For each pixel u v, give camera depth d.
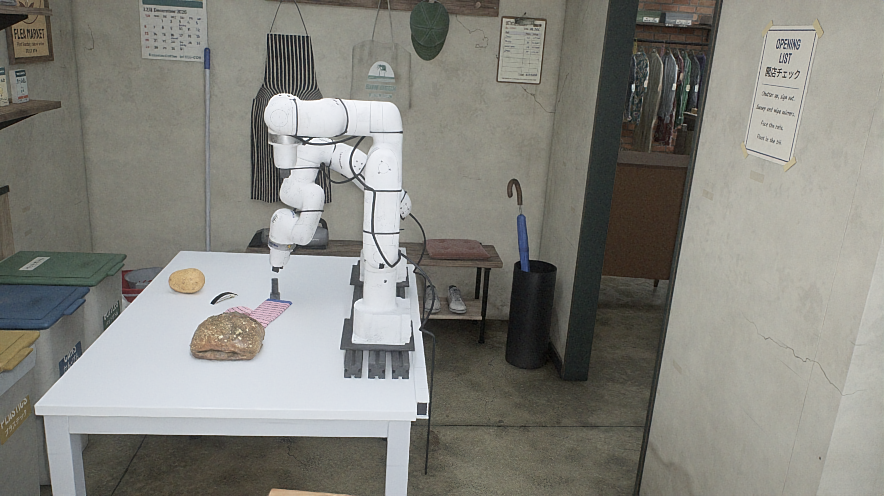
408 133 3.502
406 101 3.385
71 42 3.199
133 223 3.508
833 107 1.391
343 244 3.515
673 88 7.461
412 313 2.014
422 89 3.444
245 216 3.550
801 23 1.505
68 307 2.214
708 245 1.884
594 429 2.811
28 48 2.788
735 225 1.749
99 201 3.460
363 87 3.354
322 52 3.348
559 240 3.365
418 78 3.426
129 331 1.773
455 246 3.475
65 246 3.207
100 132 3.363
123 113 3.347
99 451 2.459
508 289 3.803
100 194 3.450
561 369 3.213
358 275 2.149
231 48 3.305
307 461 2.481
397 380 1.614
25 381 1.980
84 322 2.479
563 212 3.311
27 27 2.774
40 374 2.134
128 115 3.352
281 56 3.306
